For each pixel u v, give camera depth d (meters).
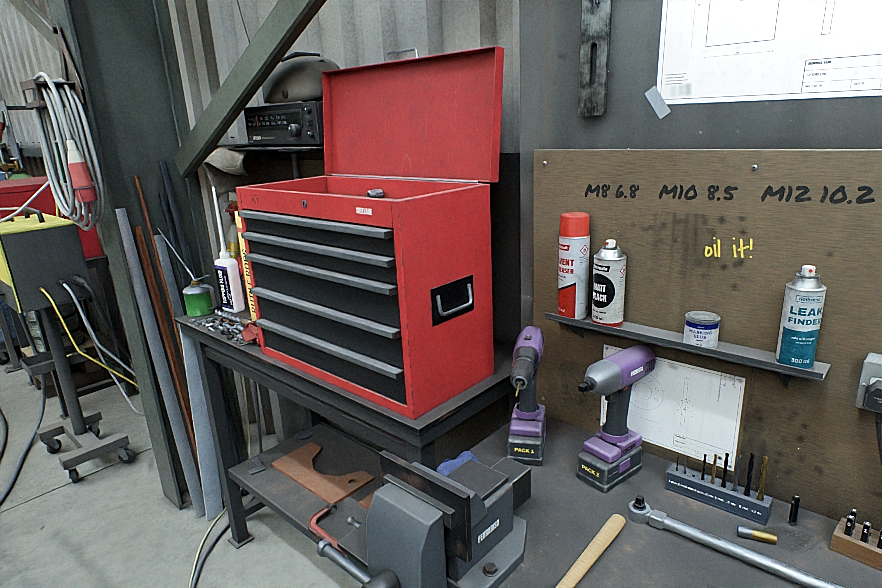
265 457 2.316
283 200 1.429
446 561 0.938
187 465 2.482
